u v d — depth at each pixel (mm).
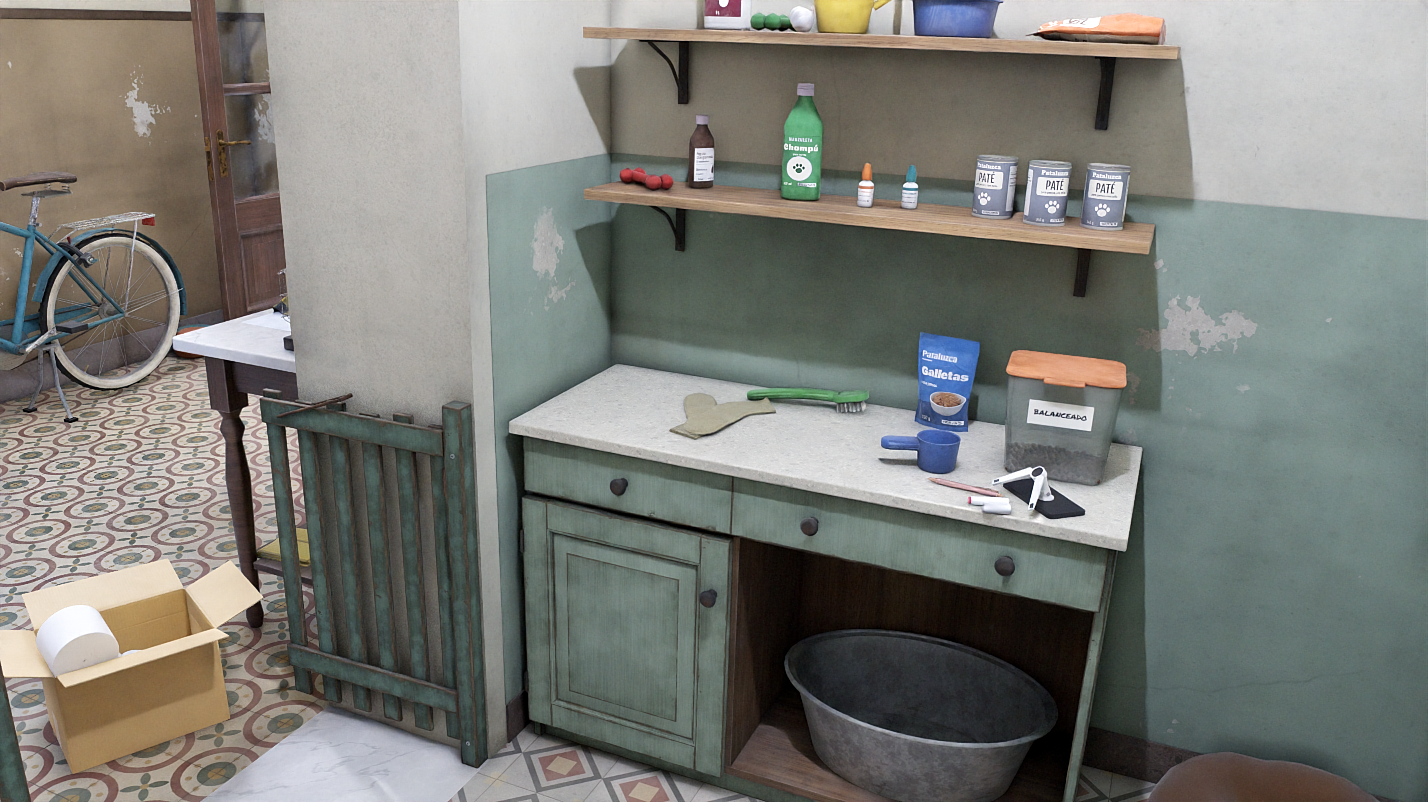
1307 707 2156
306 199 2127
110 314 4472
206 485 3692
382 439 2164
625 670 2258
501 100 2030
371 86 1990
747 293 2403
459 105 1925
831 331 2348
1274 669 2162
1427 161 1822
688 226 2415
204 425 4238
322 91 2039
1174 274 2036
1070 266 2109
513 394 2219
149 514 3460
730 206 2119
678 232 2419
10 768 1301
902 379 2313
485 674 2287
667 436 2126
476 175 1994
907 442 1985
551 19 2142
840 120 2214
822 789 2185
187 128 5053
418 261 2057
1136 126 1994
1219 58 1908
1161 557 2193
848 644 2407
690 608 2154
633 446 2077
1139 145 2001
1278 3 1848
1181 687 2251
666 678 2221
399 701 2381
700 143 2253
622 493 2101
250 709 2494
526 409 2274
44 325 4189
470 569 2181
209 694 2409
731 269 2402
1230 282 2000
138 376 4618
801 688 2194
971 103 2101
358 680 2388
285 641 2776
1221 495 2112
